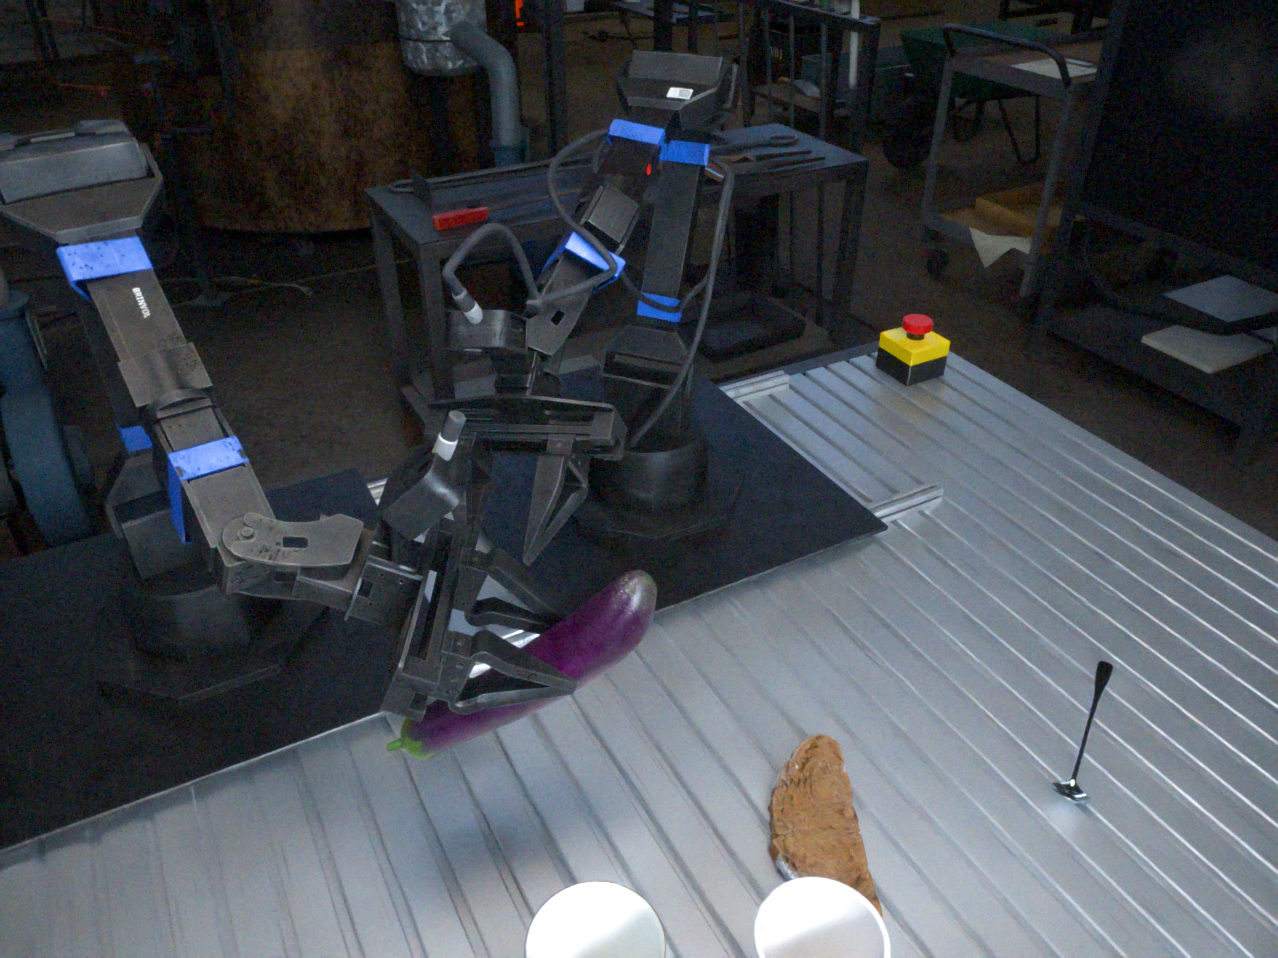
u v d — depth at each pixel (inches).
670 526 40.35
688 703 34.24
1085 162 113.57
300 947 26.86
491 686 23.41
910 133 189.51
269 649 34.44
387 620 23.37
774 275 137.16
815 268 153.00
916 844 29.57
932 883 28.60
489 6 154.76
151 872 28.99
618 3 143.76
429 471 20.90
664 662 35.88
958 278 149.90
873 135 215.03
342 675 33.91
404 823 30.18
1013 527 42.58
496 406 28.51
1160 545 41.54
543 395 28.73
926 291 145.85
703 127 37.98
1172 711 33.89
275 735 31.70
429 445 22.12
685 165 38.57
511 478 43.83
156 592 32.60
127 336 23.85
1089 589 39.20
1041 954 26.69
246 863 29.00
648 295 39.55
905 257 156.82
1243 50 94.89
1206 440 111.70
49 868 28.81
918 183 187.66
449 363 90.26
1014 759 32.20
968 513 43.43
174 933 27.16
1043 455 47.30
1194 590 39.37
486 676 23.63
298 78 140.66
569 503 27.97
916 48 188.01
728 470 43.74
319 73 141.03
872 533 40.66
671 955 27.19
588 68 269.74
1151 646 36.53
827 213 173.67
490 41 129.07
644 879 28.61
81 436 89.26
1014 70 123.87
